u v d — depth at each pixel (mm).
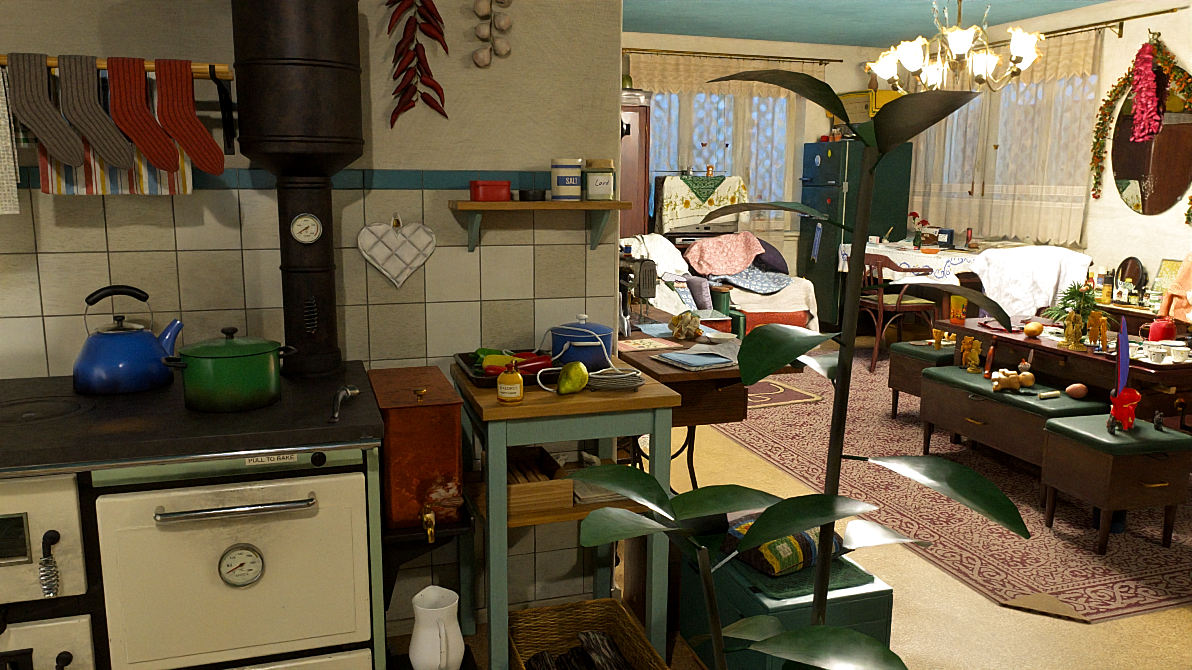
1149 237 5407
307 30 1896
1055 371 3758
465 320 2442
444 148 2357
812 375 5881
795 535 2181
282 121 1915
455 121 2354
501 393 1998
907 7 5816
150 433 1625
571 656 2282
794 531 887
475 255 2421
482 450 2524
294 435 1658
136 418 1723
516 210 2435
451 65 2327
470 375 2155
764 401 5167
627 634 2310
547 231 2472
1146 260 5433
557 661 2301
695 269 6286
